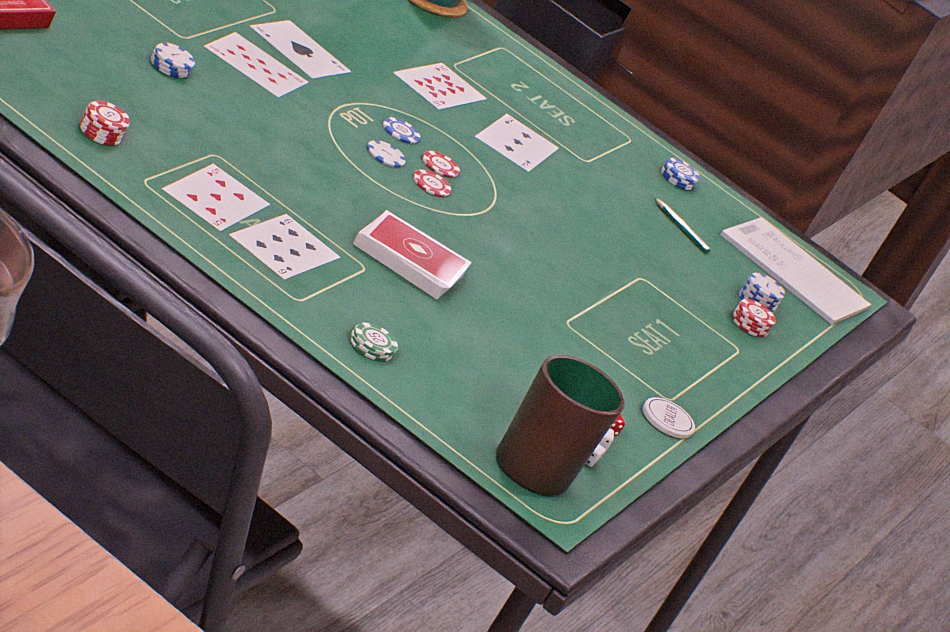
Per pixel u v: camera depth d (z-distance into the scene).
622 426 2.269
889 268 4.434
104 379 2.031
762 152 3.111
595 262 2.529
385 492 3.406
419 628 3.198
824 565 3.776
